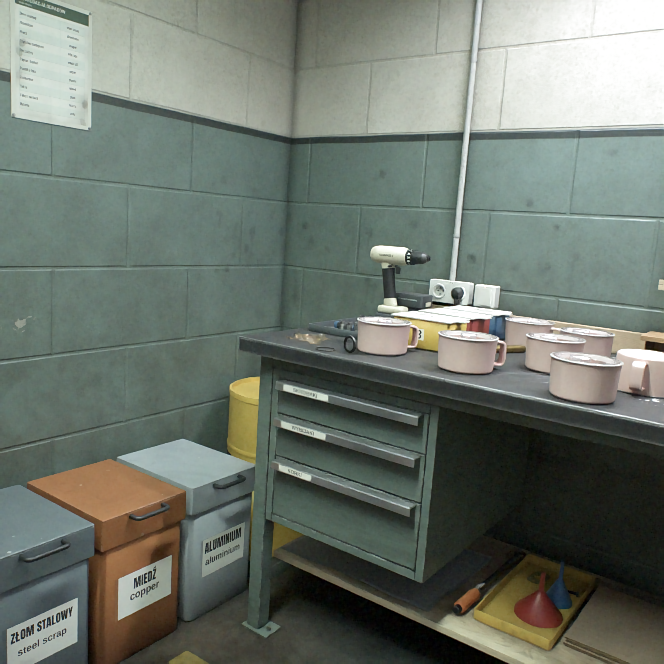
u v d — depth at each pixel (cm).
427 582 185.9
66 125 182.6
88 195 191.5
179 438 234.5
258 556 188.4
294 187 259.2
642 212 186.2
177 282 223.0
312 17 246.7
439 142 220.9
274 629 192.0
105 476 189.6
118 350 208.0
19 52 169.4
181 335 228.0
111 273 201.7
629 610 174.2
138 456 207.0
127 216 203.2
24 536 151.9
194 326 232.2
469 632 164.1
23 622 149.1
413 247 230.4
